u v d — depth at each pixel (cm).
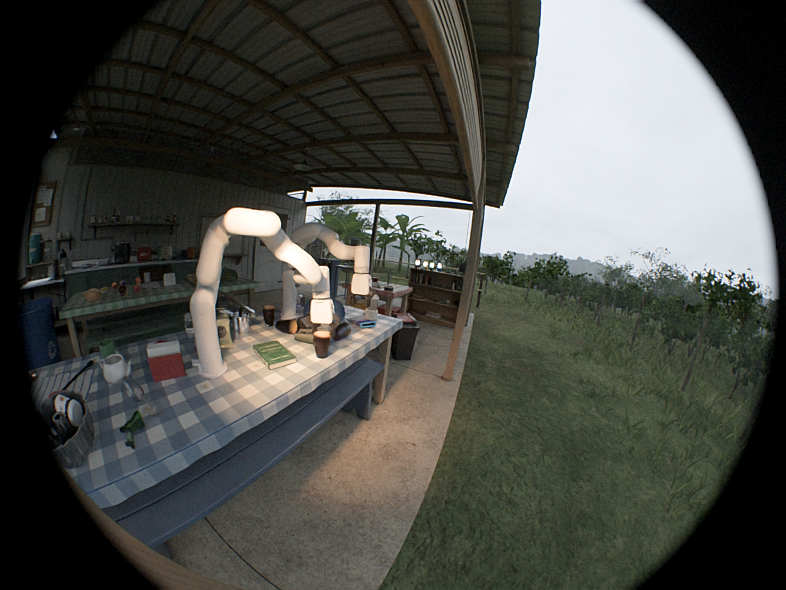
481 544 52.3
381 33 69.8
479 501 81.4
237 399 51.0
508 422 155.0
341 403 104.1
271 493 68.1
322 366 83.6
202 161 252.9
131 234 159.2
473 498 84.2
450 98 48.6
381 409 162.7
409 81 120.6
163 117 101.5
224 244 55.7
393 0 40.4
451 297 436.4
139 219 163.6
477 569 37.5
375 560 44.4
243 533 38.1
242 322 94.0
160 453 19.6
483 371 251.4
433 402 179.5
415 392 193.0
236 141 236.2
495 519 66.9
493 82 97.5
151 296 106.1
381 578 34.7
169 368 44.2
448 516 73.0
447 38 32.0
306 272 74.4
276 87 125.0
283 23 46.4
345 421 141.8
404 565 42.5
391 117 184.8
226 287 186.3
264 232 58.7
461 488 92.5
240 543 31.9
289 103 161.6
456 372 239.2
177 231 248.5
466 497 85.4
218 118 153.3
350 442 122.0
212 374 56.0
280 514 57.7
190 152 215.7
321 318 88.9
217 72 75.7
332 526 59.8
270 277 493.9
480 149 145.6
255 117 178.4
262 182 599.5
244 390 56.2
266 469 54.0
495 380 229.8
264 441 65.7
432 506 78.4
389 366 237.8
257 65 86.1
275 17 38.9
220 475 41.0
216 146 243.0
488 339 374.1
